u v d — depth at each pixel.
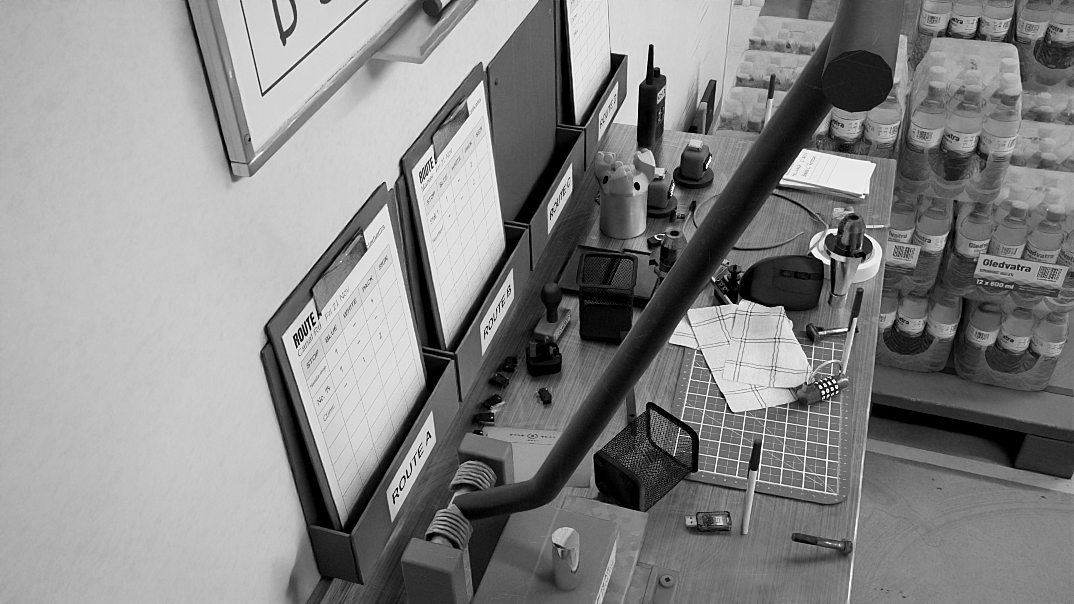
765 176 0.558
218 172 0.745
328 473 0.968
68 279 0.618
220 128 0.738
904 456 2.354
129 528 0.720
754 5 4.315
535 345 1.339
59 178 0.596
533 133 1.462
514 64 1.327
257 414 0.861
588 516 0.922
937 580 2.095
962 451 2.362
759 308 1.411
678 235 1.345
